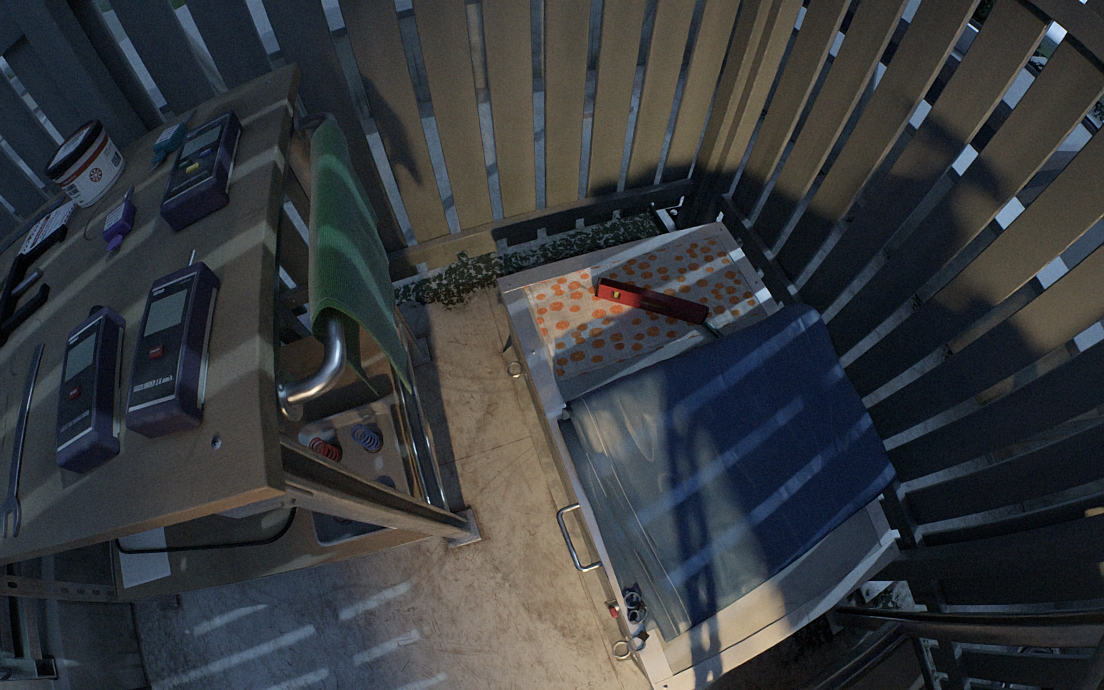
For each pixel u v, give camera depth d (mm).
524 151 947
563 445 756
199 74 469
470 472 1051
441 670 827
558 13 659
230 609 827
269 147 353
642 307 878
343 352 318
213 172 295
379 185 871
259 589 865
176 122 400
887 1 477
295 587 882
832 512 693
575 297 892
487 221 1111
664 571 648
